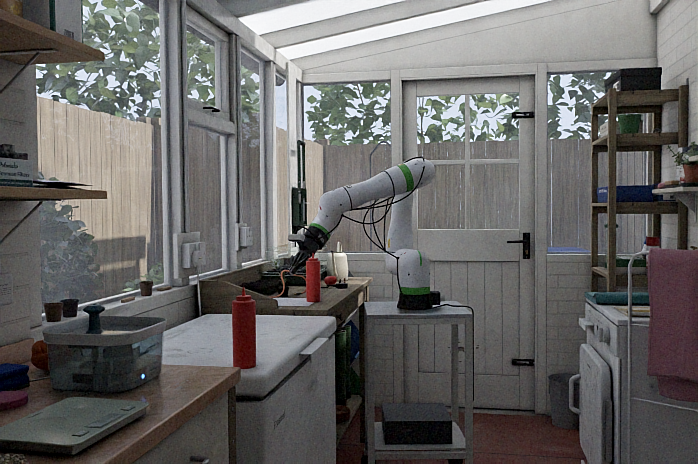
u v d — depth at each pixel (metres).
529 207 3.883
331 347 2.224
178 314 2.334
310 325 2.117
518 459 3.196
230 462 1.414
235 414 1.445
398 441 2.797
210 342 1.862
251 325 1.554
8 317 1.475
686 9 3.200
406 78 3.949
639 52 3.732
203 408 1.242
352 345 3.990
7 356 1.448
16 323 1.501
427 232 4.000
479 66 3.868
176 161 2.386
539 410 3.868
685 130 3.178
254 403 1.501
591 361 2.432
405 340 4.046
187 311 2.408
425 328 4.033
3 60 1.461
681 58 3.278
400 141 3.968
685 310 1.994
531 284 3.896
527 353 3.913
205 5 2.596
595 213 3.709
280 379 1.612
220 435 1.358
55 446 0.931
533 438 3.483
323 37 3.476
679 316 2.011
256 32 3.473
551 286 3.829
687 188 2.722
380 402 4.039
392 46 3.993
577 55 3.795
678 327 2.016
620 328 2.175
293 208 3.779
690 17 3.142
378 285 4.018
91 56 1.438
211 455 1.311
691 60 3.130
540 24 3.827
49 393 1.250
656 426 2.164
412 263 2.837
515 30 3.854
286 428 1.677
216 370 1.416
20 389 1.280
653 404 2.164
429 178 2.857
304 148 3.854
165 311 2.234
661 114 3.622
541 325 3.850
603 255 3.771
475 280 3.967
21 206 1.519
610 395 2.259
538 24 3.829
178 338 1.923
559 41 3.811
